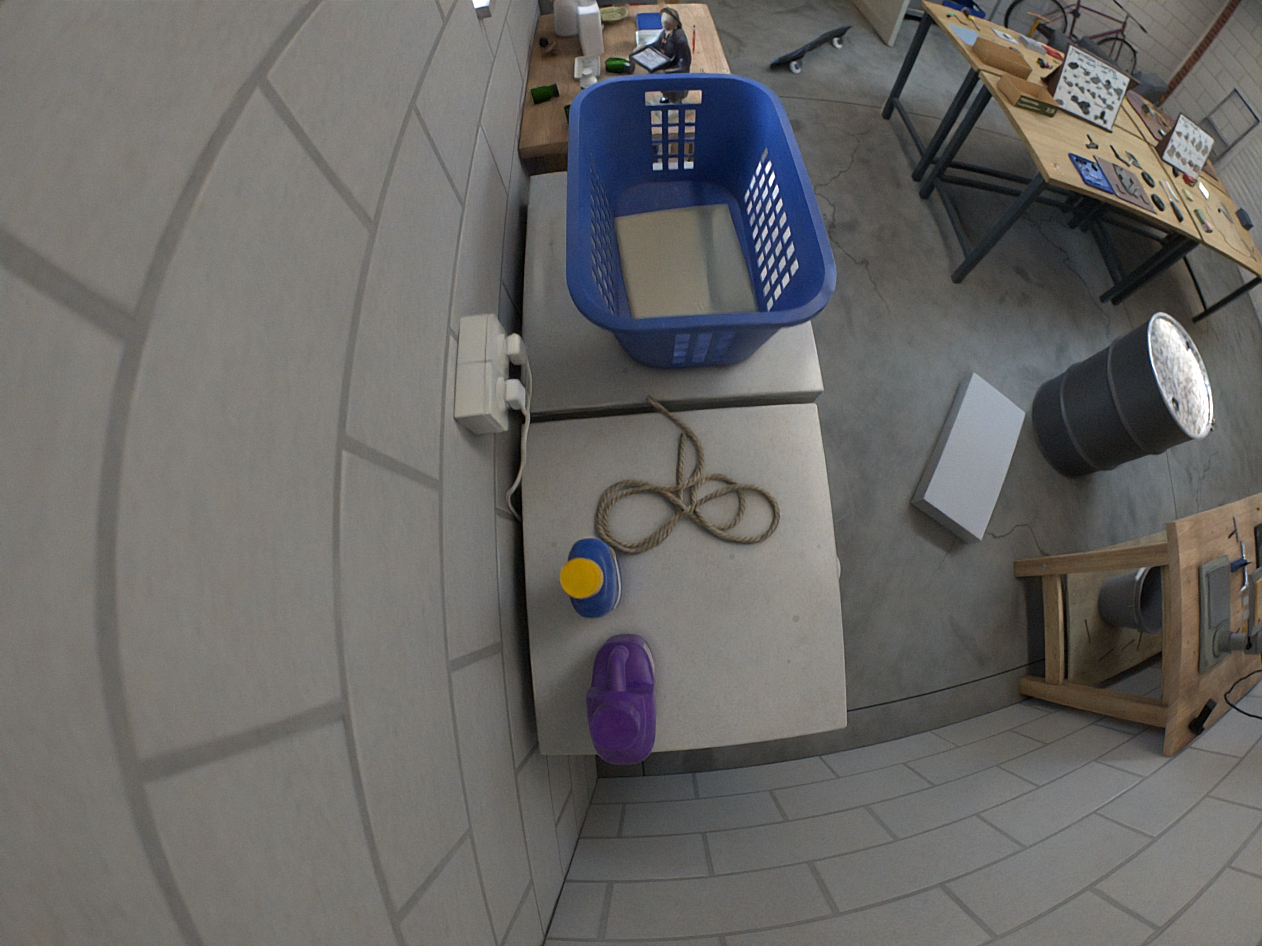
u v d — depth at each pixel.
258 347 0.271
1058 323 1.871
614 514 0.871
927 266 1.918
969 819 0.869
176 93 0.136
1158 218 1.113
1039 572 1.493
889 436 1.767
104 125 0.093
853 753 1.501
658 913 0.751
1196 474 1.708
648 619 0.835
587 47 1.053
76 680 0.102
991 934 0.458
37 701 0.074
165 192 0.158
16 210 0.056
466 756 0.560
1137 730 0.907
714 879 0.867
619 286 0.953
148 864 0.100
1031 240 1.969
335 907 0.232
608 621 0.835
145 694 0.146
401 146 0.461
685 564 0.852
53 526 0.105
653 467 0.886
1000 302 1.887
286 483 0.304
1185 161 1.142
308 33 0.240
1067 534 1.675
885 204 1.987
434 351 0.597
